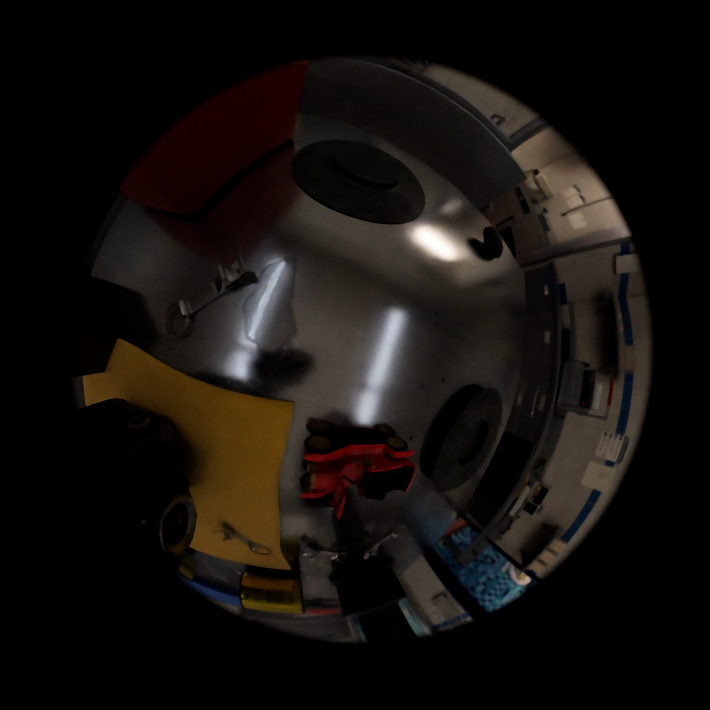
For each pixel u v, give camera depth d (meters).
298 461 0.090
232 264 0.067
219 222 0.065
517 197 0.806
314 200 0.086
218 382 0.073
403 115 0.117
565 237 0.639
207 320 0.069
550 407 0.496
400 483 0.086
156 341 0.055
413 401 0.117
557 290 0.553
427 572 0.709
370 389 0.105
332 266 0.094
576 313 0.640
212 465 0.067
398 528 0.119
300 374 0.090
